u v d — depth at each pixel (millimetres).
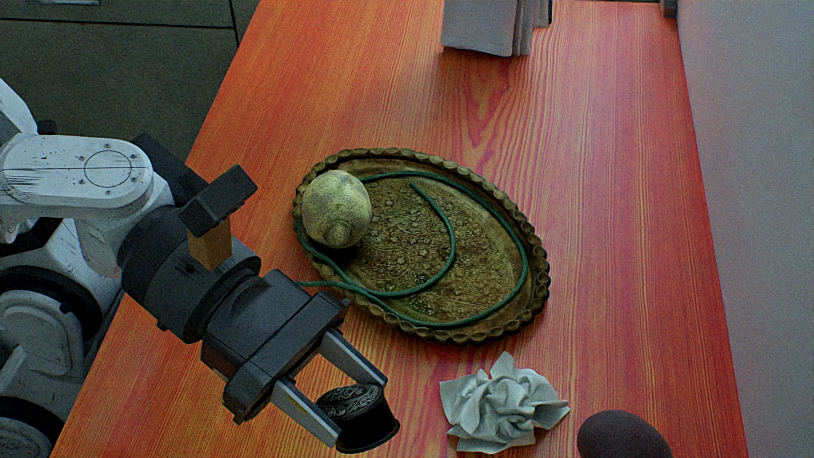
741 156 843
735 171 861
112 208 658
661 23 1234
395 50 1206
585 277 902
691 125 1072
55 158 664
